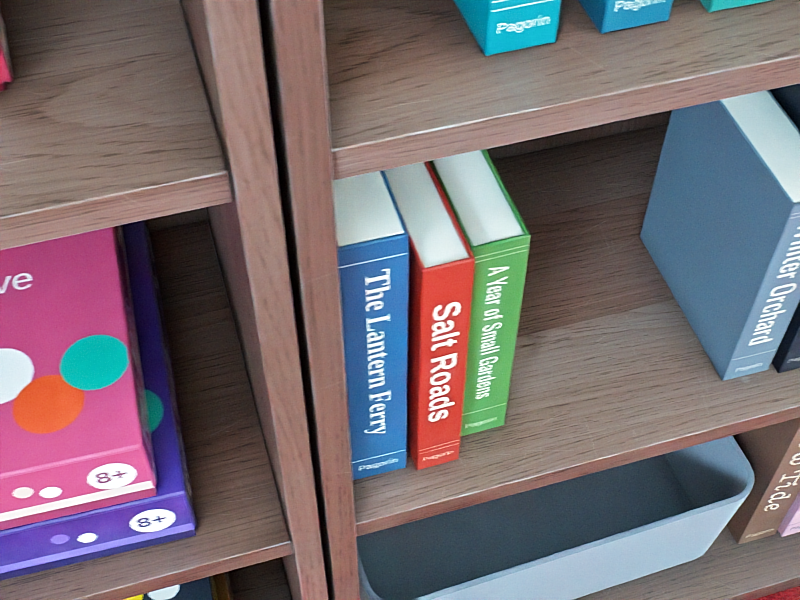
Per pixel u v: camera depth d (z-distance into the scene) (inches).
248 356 28.21
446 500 28.37
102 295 26.55
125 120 18.23
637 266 33.35
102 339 25.71
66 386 24.87
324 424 23.48
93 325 25.97
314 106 16.64
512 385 30.60
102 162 17.60
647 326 31.90
